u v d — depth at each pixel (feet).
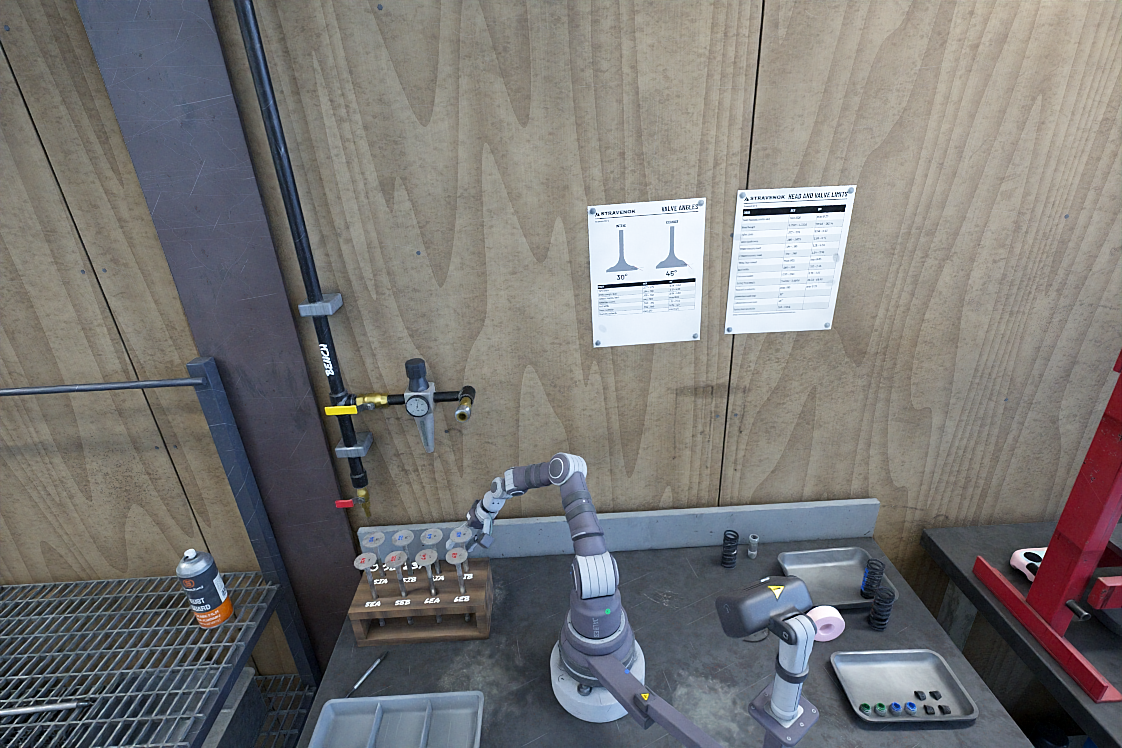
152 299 3.531
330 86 3.052
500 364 3.782
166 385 3.454
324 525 4.199
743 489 4.277
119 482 4.107
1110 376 3.939
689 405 3.953
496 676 3.428
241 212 3.226
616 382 3.861
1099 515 3.037
